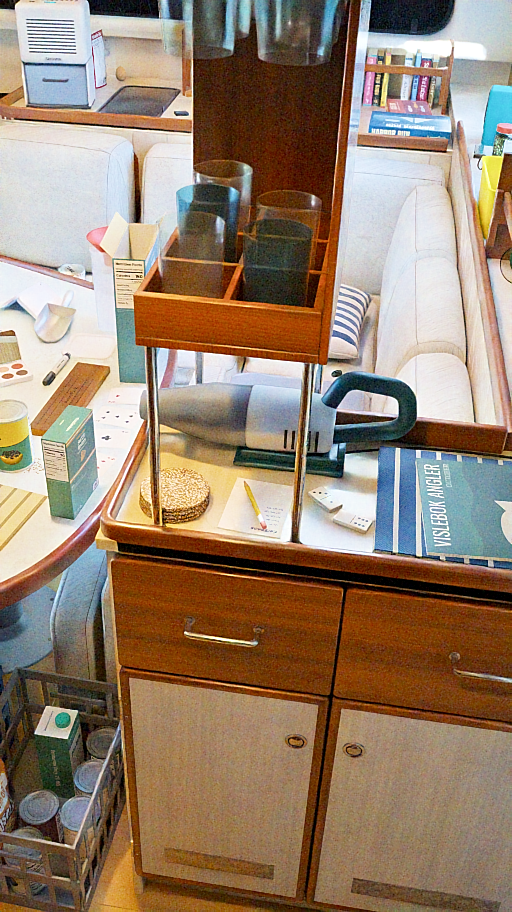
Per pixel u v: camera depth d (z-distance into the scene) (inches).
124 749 56.08
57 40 116.41
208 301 36.62
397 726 49.76
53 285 88.71
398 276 90.73
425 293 79.29
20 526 57.83
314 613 45.68
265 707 50.57
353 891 60.16
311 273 39.45
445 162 112.81
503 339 64.26
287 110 43.42
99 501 60.42
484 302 67.25
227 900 66.27
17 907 65.32
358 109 39.97
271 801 55.72
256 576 45.04
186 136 115.99
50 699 81.01
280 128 43.97
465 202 89.55
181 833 59.38
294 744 51.94
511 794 51.67
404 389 47.53
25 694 73.69
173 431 52.95
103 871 67.80
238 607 46.28
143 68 138.69
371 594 44.33
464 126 112.48
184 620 47.40
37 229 114.48
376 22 128.00
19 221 114.72
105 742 72.15
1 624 85.22
